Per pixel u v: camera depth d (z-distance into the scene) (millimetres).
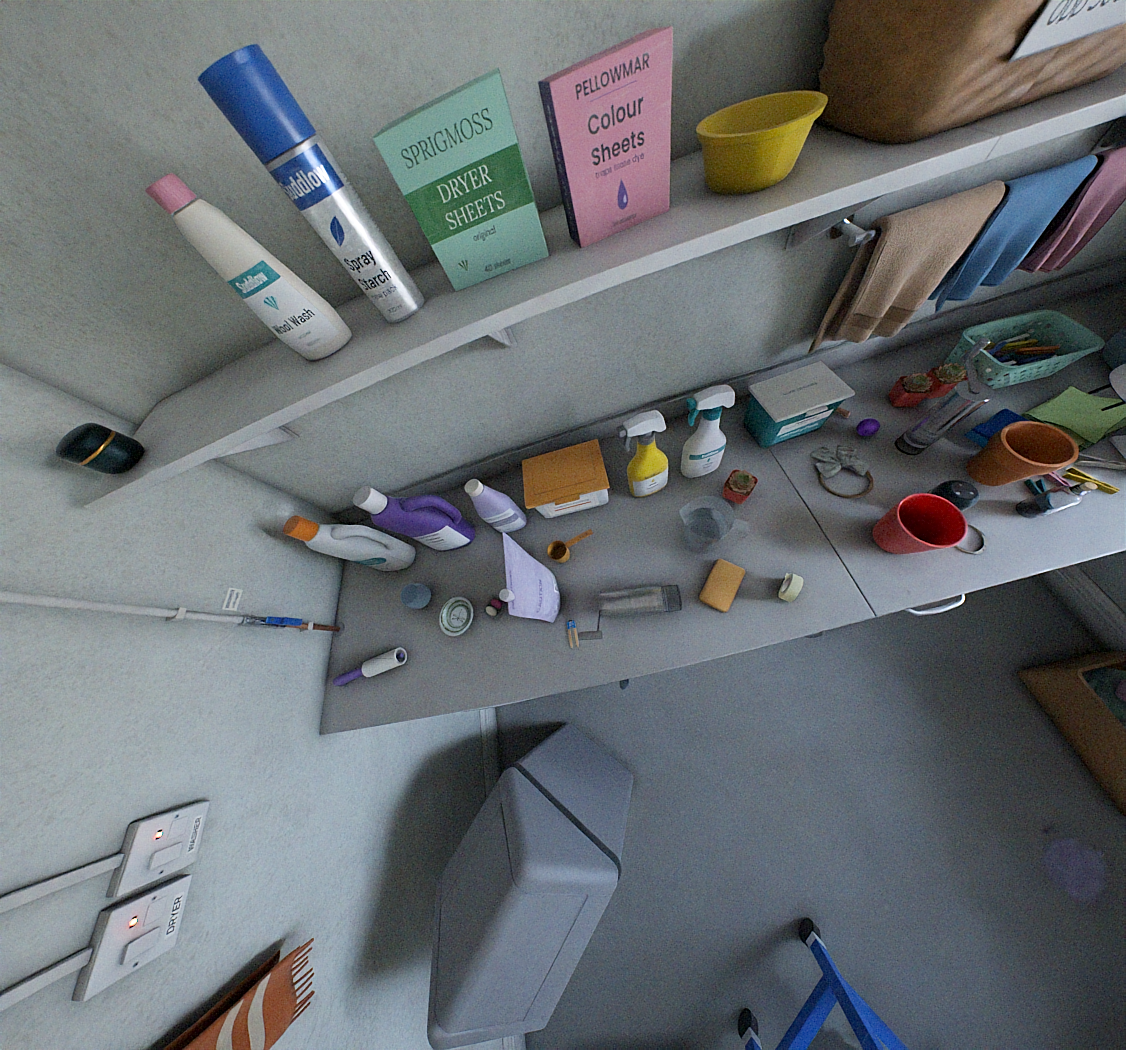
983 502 549
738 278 534
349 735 761
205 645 547
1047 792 884
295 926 533
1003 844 864
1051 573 1081
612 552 705
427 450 771
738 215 275
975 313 679
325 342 354
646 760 1217
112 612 447
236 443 366
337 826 662
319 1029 511
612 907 1041
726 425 774
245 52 185
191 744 488
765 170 266
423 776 942
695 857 1047
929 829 923
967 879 854
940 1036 742
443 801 984
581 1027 922
